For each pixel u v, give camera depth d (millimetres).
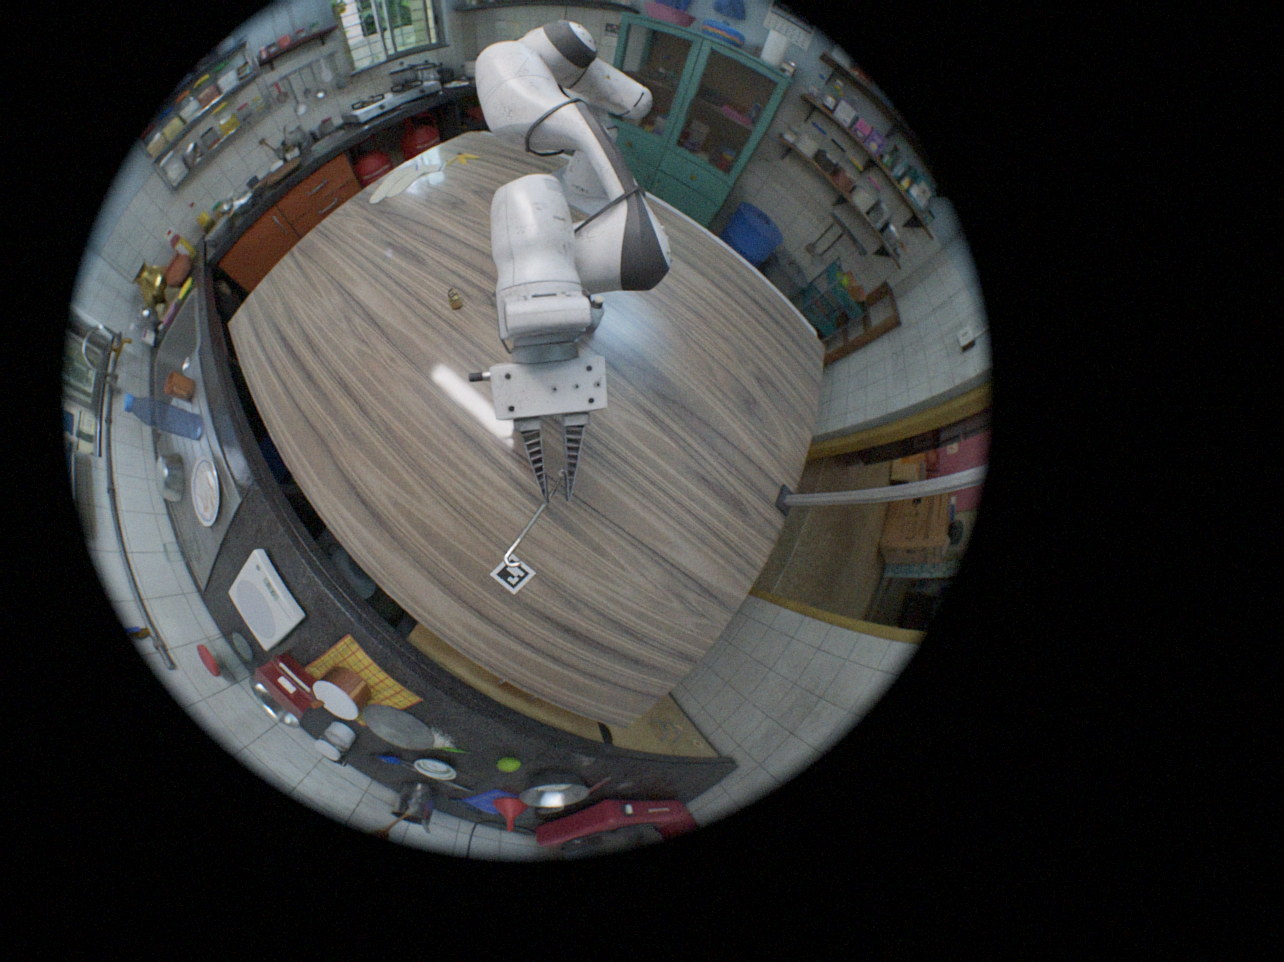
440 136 1528
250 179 737
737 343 577
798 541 1069
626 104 377
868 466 1179
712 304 608
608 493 477
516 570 434
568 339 260
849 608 779
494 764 217
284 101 557
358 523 447
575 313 193
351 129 936
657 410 523
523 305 194
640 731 361
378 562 426
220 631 235
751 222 1055
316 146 900
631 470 489
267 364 541
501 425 511
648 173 1241
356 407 514
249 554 337
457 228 661
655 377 544
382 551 433
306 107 718
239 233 740
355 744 193
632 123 1069
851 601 801
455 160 785
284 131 712
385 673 294
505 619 404
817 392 545
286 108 624
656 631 389
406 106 979
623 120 1028
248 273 941
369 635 321
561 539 452
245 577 291
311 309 588
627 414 520
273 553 347
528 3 535
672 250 658
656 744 297
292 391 521
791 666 337
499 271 256
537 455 294
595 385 260
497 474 485
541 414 267
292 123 749
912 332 420
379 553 432
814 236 944
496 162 778
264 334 569
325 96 760
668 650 371
